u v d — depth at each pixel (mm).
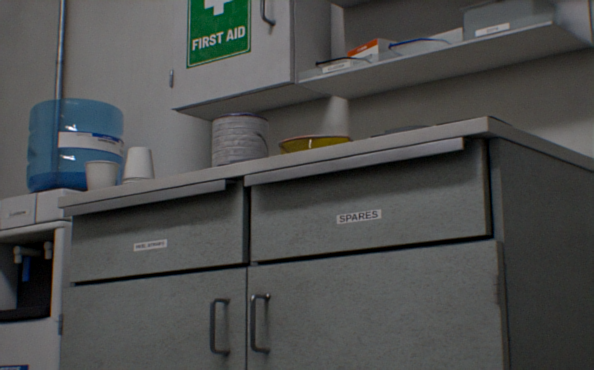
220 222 2061
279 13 2474
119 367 2148
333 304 1860
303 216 1940
